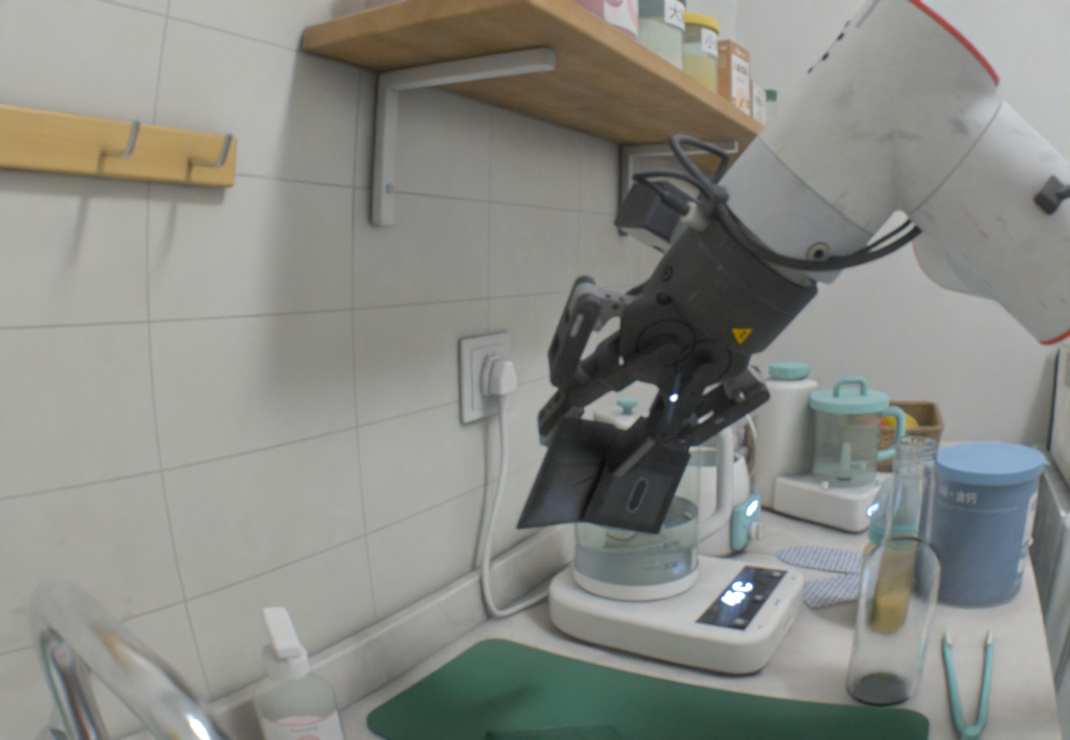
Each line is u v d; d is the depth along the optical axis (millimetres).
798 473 1053
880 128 321
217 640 402
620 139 1000
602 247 1006
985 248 318
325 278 546
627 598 661
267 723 355
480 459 734
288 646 347
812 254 343
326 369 543
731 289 355
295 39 511
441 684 547
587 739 464
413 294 647
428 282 668
